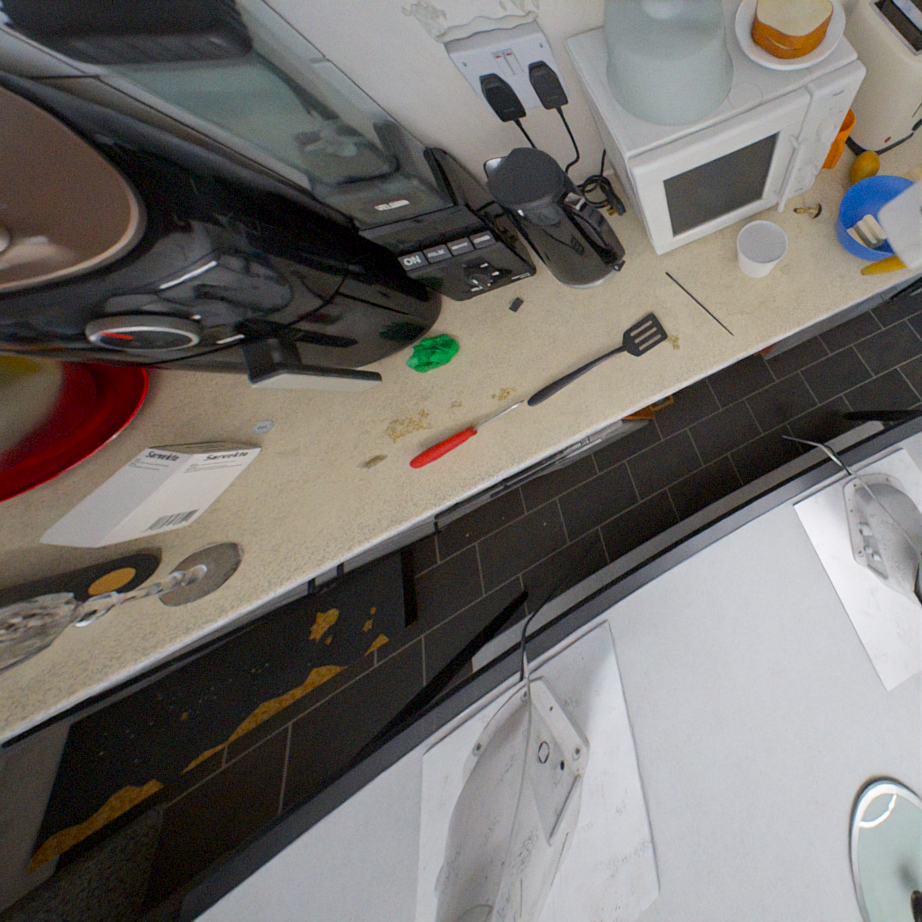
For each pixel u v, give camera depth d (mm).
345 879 608
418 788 625
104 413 622
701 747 625
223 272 431
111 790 1191
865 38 668
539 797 555
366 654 1271
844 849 601
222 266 429
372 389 632
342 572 789
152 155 421
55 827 1182
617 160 588
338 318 522
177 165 430
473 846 525
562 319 673
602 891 585
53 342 421
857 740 630
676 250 724
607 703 633
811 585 686
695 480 1405
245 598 547
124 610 551
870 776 620
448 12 484
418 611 1297
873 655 651
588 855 593
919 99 678
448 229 561
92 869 1127
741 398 1512
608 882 587
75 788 1198
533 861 522
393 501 576
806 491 736
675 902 589
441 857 599
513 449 596
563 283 680
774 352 1264
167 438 614
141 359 467
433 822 608
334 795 632
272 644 1255
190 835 1192
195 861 1179
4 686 536
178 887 1170
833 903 590
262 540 567
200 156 454
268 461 599
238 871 620
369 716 1230
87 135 411
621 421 932
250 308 458
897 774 621
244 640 1262
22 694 533
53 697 530
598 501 1385
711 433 1464
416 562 1340
